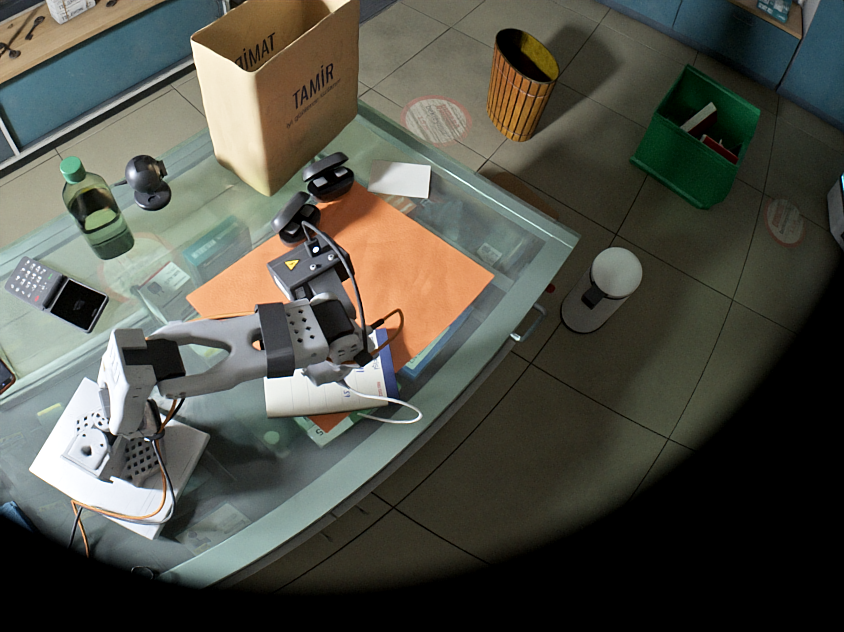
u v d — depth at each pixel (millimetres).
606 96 2138
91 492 336
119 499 335
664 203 1615
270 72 618
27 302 546
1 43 1819
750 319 1086
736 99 1664
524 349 1261
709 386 945
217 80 650
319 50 688
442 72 2349
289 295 433
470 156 1940
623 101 2100
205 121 2152
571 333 1273
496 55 1960
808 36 1704
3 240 1606
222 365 321
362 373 489
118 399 297
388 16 2718
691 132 1745
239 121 664
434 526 811
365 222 680
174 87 2326
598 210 1653
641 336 1195
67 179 558
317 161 707
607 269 1184
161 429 380
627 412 984
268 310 359
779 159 1633
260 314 355
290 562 738
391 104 2200
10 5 2000
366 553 756
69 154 1986
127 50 2087
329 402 460
